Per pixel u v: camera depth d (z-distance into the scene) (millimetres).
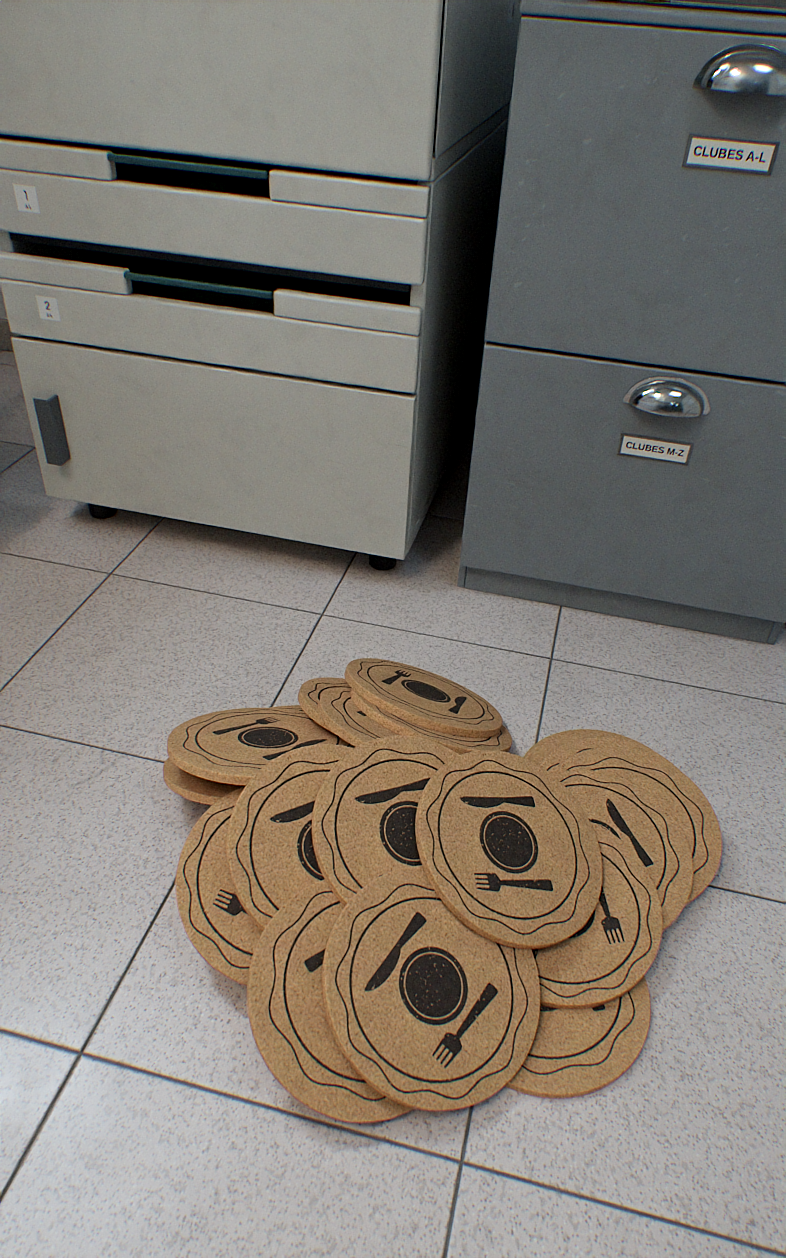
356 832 799
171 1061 739
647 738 1084
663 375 1043
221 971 757
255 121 962
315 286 1317
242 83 942
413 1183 676
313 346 1103
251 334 1113
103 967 803
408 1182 676
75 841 912
